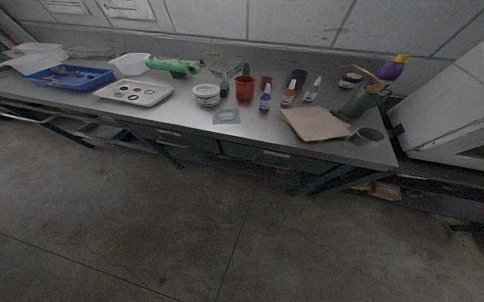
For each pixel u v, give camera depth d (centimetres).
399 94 76.4
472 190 74.5
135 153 141.6
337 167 54.7
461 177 45.3
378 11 52.3
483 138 35.2
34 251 90.8
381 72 47.7
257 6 59.0
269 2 57.1
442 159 45.1
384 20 53.9
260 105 50.6
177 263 88.3
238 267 87.6
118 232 98.3
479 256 93.4
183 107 53.8
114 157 138.0
